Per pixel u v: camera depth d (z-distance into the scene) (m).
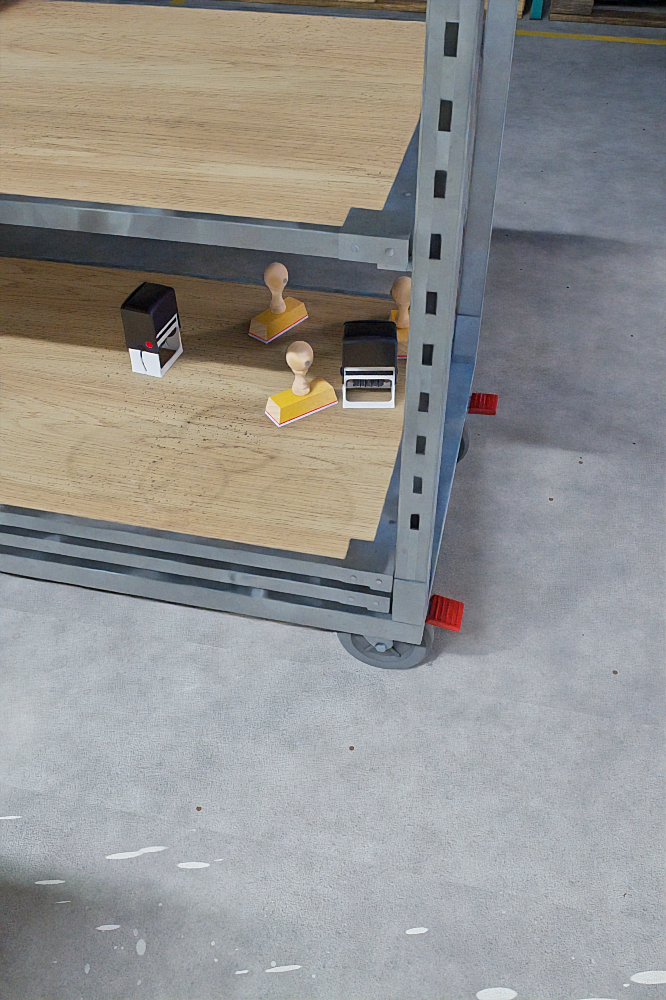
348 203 0.754
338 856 1.022
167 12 1.140
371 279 1.925
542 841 1.032
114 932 0.963
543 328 1.786
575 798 1.070
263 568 1.032
